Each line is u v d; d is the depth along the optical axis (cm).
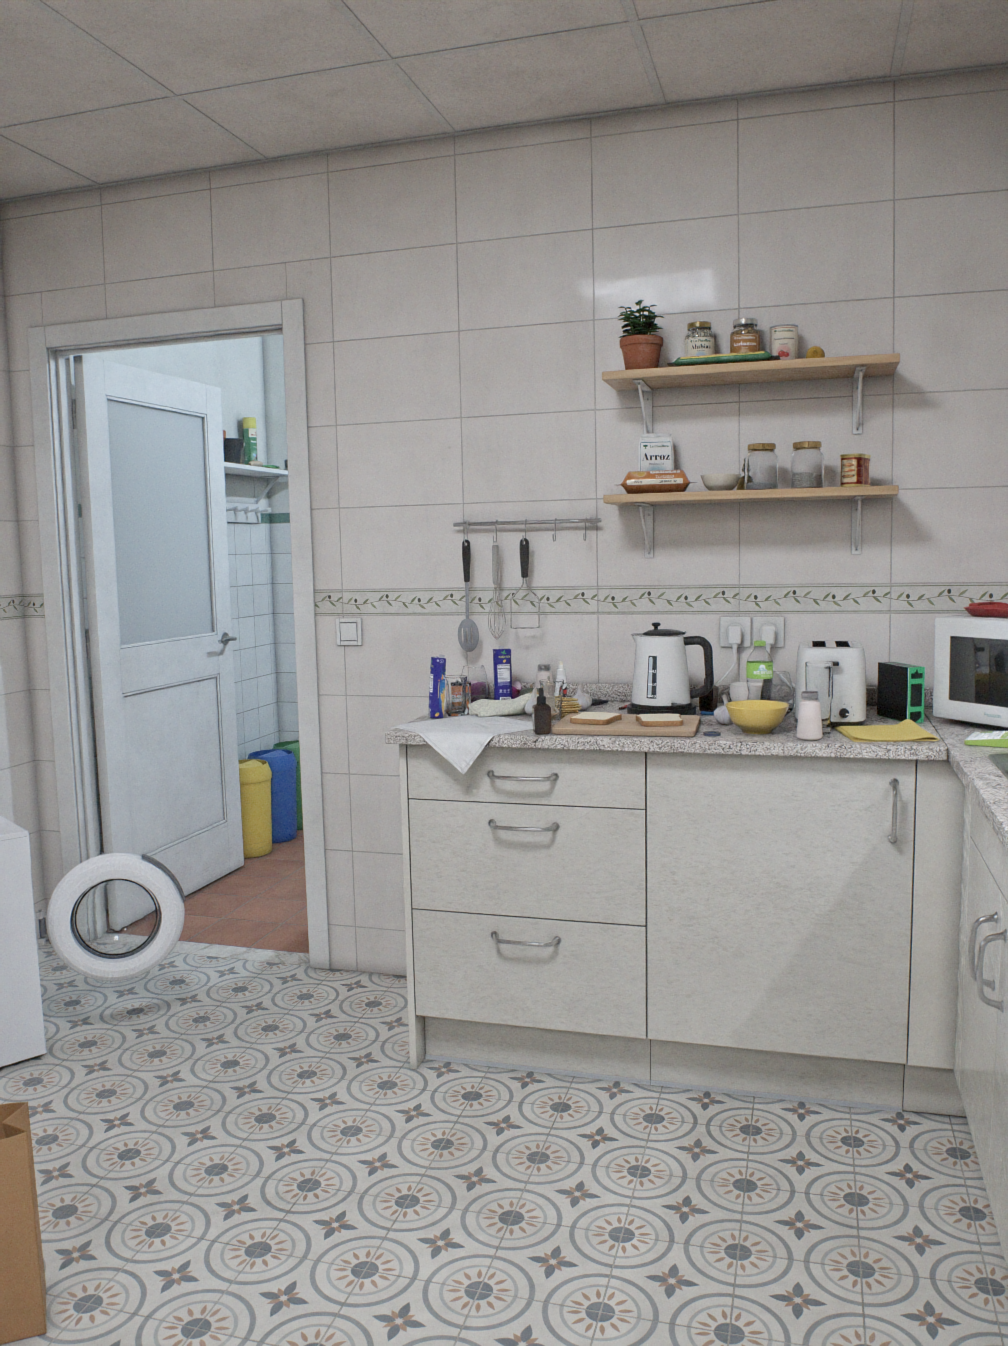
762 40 248.8
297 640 334.7
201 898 419.8
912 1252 198.3
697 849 249.2
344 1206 218.0
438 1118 252.1
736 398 290.4
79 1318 185.3
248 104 279.0
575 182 295.7
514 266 303.2
